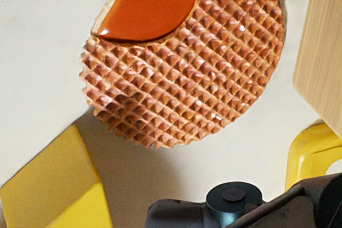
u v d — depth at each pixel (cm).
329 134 33.5
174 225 17.2
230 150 32.8
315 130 33.7
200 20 27.4
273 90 31.9
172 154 31.6
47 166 27.9
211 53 28.3
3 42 25.6
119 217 32.4
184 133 30.3
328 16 28.4
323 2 28.6
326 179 13.4
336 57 28.2
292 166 34.2
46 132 28.4
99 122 29.1
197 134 30.9
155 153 31.2
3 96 26.8
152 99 28.5
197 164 32.5
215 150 32.5
